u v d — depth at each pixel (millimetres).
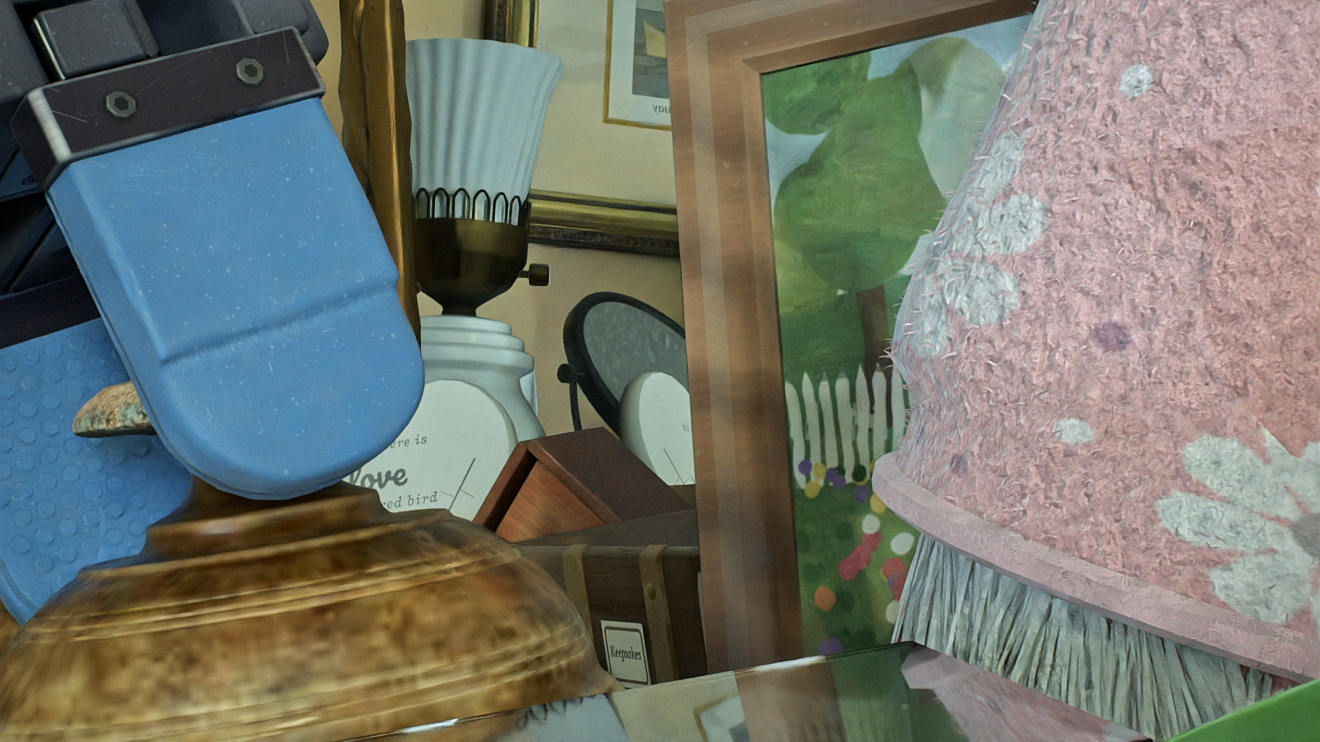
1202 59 271
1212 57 270
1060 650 272
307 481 289
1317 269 259
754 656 476
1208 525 257
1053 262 278
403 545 305
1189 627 253
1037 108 289
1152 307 269
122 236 282
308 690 283
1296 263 260
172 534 312
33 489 356
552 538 758
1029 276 281
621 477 835
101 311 290
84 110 284
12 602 353
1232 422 260
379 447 295
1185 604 254
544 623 309
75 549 357
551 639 308
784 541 478
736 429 485
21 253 354
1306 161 260
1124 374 269
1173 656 261
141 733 282
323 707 282
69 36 288
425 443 1066
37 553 353
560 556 685
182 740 281
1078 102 282
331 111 1745
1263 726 91
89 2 291
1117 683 267
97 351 370
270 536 308
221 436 282
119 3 294
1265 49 268
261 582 293
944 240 300
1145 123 274
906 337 304
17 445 357
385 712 285
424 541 308
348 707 283
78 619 298
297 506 311
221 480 287
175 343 282
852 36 484
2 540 351
